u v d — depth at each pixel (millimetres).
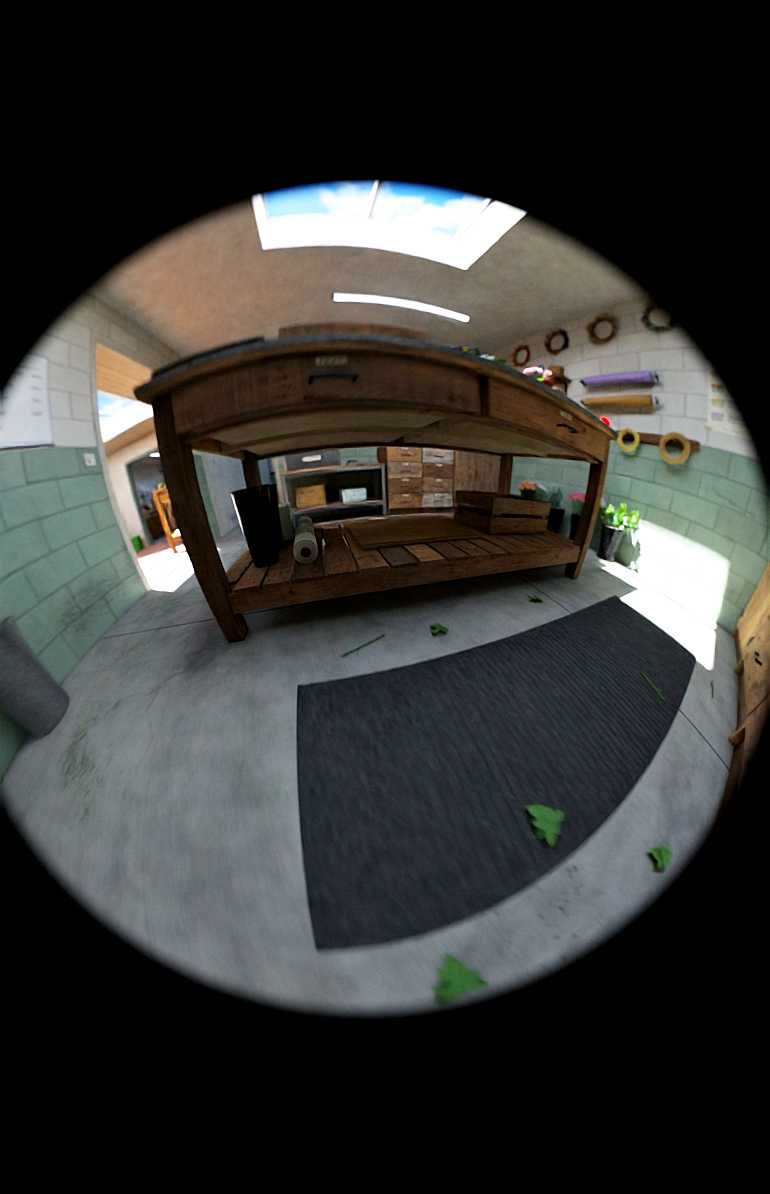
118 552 945
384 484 2313
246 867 181
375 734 433
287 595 688
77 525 583
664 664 360
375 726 450
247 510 632
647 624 551
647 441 600
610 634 566
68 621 533
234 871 169
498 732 393
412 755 384
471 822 247
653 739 211
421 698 506
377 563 711
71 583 566
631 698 334
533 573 1064
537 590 903
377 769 364
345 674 596
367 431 777
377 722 460
